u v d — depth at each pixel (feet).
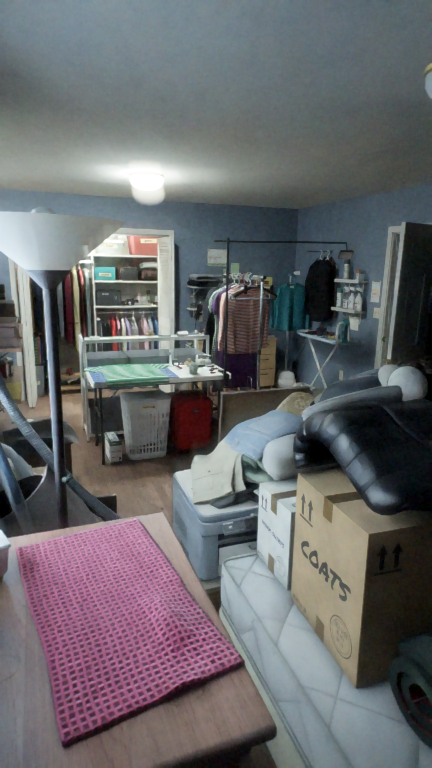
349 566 4.392
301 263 22.246
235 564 6.191
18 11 5.158
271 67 6.378
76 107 8.205
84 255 3.393
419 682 3.908
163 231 20.255
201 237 20.924
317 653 4.825
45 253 3.166
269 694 5.084
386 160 11.835
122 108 8.180
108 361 15.137
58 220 2.945
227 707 2.042
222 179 14.751
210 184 15.724
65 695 2.068
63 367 22.686
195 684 2.145
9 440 8.825
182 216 20.444
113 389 21.782
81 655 2.272
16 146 11.177
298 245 22.394
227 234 21.297
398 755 3.885
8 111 8.569
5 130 9.830
